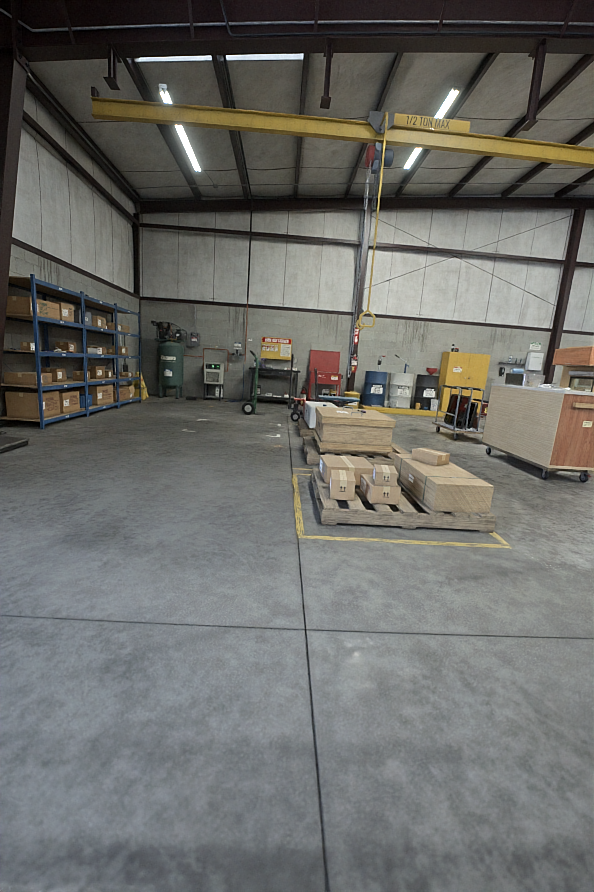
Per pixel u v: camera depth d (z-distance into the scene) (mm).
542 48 3882
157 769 1014
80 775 983
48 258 6036
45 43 3772
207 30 3792
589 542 2689
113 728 1118
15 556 1998
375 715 1225
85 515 2561
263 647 1489
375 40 3805
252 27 3800
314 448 4529
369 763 1071
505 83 5800
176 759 1044
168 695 1245
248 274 9884
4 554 2009
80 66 5256
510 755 1117
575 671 1465
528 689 1366
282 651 1475
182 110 3941
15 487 2971
